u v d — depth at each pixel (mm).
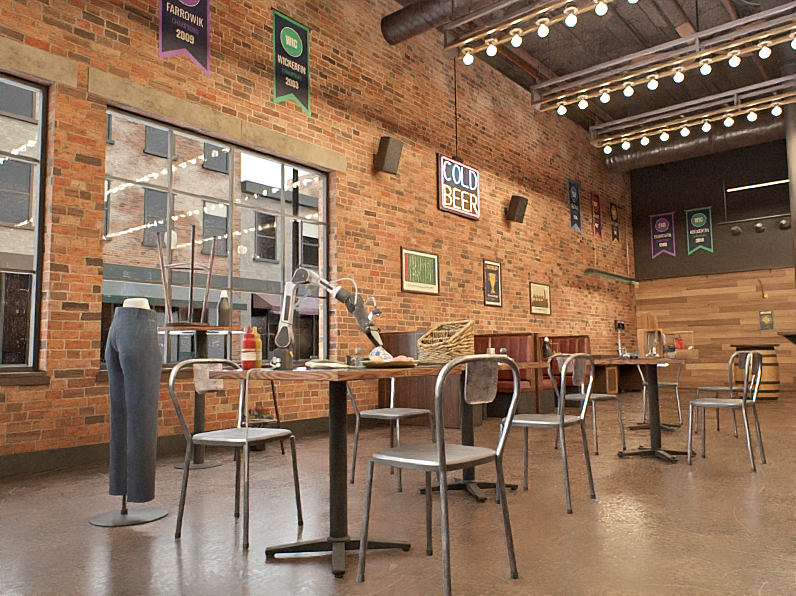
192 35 5886
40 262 4861
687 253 14432
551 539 2723
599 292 13356
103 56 5234
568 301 12099
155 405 3220
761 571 2313
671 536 2754
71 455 4811
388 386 7496
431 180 8799
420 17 6847
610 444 5533
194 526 3021
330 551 2596
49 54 4896
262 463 4783
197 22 5944
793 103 8643
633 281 13540
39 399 4669
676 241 14602
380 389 7574
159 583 2265
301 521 2997
